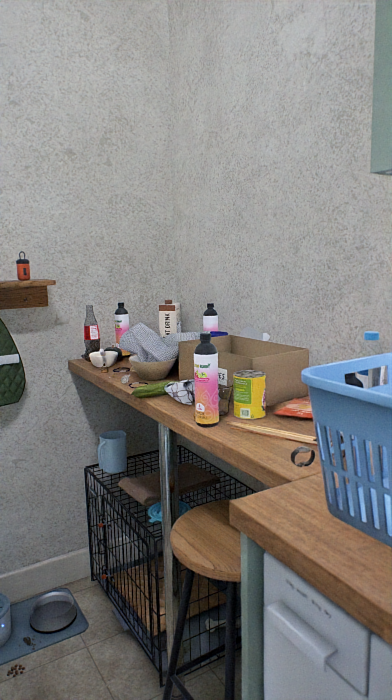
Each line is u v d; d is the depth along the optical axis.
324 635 0.719
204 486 1.800
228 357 1.348
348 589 0.605
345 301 1.374
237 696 1.538
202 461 2.144
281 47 1.478
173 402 1.371
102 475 2.056
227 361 1.354
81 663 1.676
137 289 2.089
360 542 0.690
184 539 1.172
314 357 1.500
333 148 1.353
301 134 1.447
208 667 1.648
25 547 1.997
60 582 2.076
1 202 1.784
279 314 1.615
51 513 2.032
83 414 2.044
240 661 1.670
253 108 1.615
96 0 1.854
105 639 1.779
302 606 0.754
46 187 1.854
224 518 1.264
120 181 1.991
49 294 1.911
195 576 2.038
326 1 1.320
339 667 0.699
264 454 1.001
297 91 1.443
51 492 2.020
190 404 1.341
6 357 1.801
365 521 0.736
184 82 1.946
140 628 1.812
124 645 1.750
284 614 0.767
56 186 1.871
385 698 0.633
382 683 0.635
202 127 1.874
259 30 1.551
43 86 1.802
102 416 2.087
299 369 1.370
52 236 1.888
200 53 1.833
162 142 2.058
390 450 0.640
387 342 1.271
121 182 1.994
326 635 0.715
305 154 1.443
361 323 1.336
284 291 1.582
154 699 1.534
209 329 1.869
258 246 1.668
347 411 0.687
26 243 1.845
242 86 1.650
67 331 1.965
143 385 1.421
